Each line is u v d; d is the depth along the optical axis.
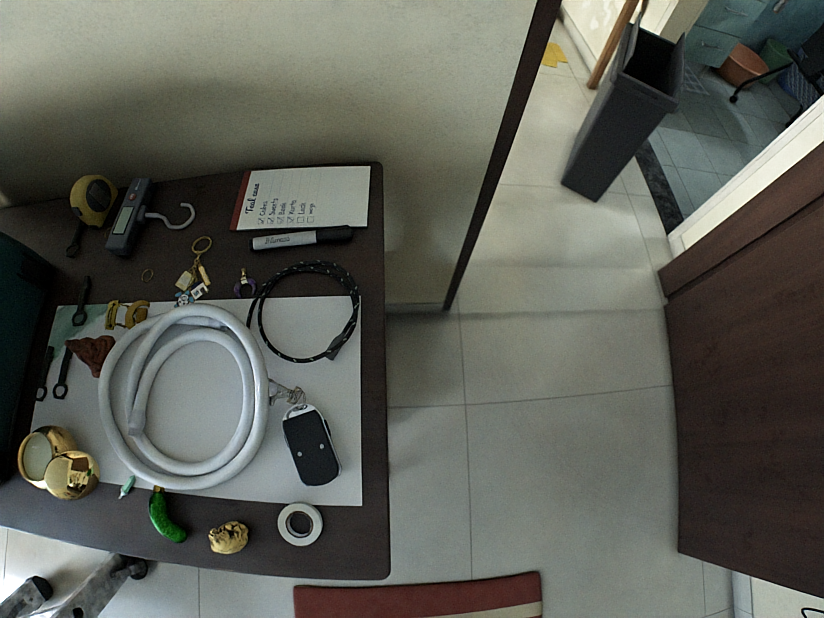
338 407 0.394
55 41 0.293
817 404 0.566
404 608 0.876
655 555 0.911
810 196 0.618
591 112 1.213
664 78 1.020
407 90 0.427
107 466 0.360
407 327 1.184
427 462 1.040
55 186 0.517
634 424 1.066
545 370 1.135
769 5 1.519
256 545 0.340
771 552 0.594
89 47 0.310
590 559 0.920
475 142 0.516
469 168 0.573
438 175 0.591
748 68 1.815
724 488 0.789
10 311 0.373
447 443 1.059
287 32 0.339
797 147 0.703
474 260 1.269
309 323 0.427
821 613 0.554
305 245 0.464
